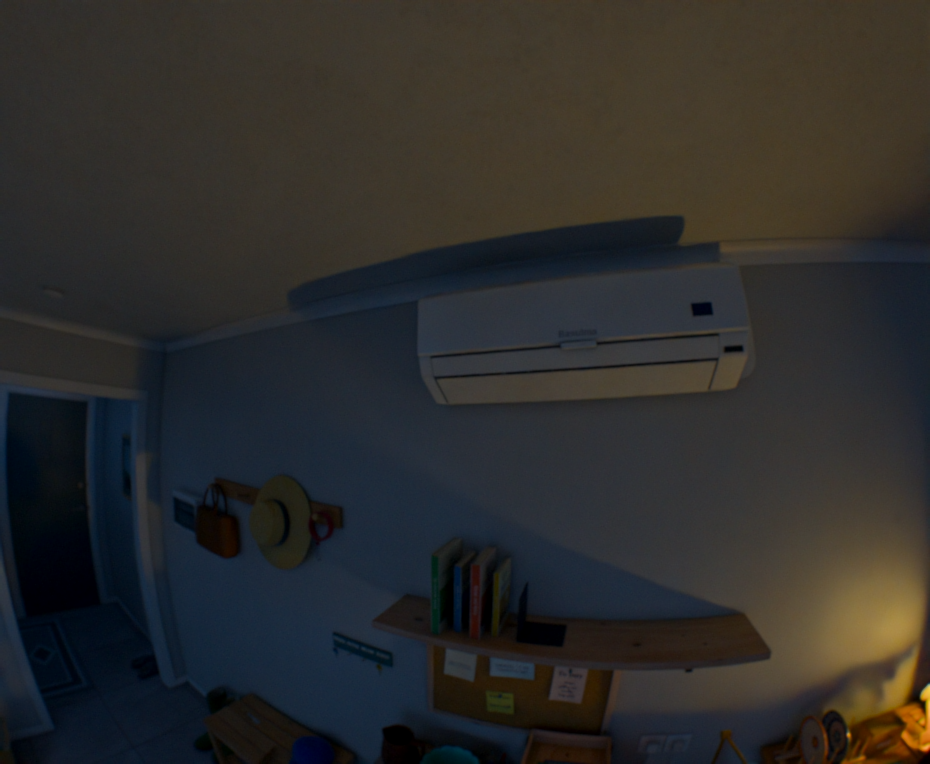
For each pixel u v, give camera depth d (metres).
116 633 1.722
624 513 0.817
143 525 1.623
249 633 1.312
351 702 1.039
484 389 0.891
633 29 0.281
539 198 0.682
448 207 0.728
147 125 0.383
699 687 0.605
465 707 0.862
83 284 0.912
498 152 0.551
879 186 0.349
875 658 0.331
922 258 0.440
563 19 0.288
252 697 1.225
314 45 0.325
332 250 0.910
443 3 0.281
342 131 0.492
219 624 1.419
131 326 1.492
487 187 0.654
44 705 0.608
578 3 0.263
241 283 1.089
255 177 0.579
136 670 1.423
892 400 0.496
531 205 0.710
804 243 0.649
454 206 0.724
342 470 1.196
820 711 0.373
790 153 0.393
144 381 1.782
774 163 0.433
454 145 0.537
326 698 1.088
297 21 0.285
